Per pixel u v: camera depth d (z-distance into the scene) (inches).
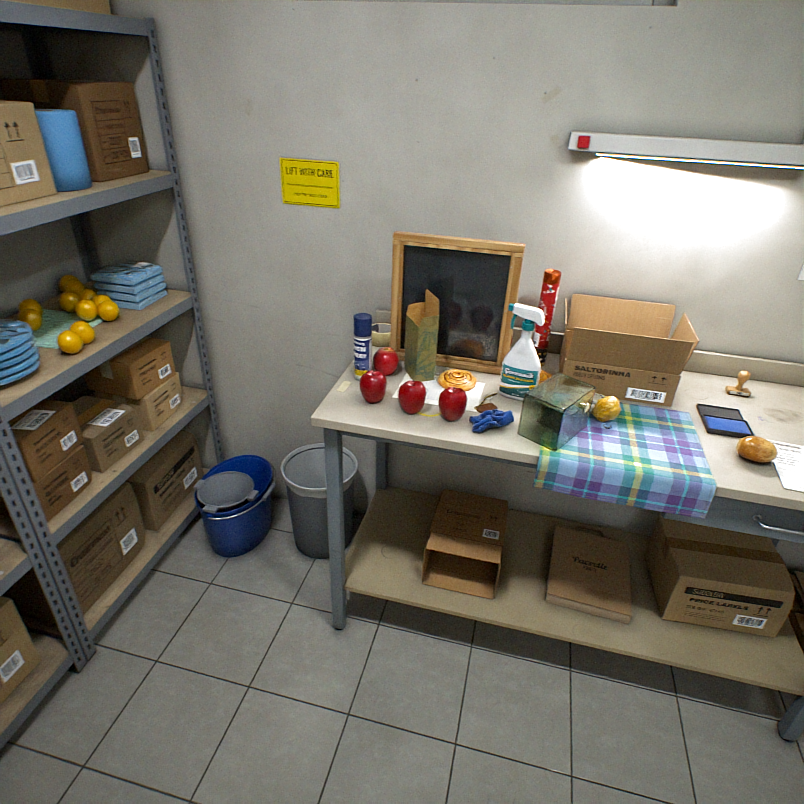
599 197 63.01
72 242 80.45
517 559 77.22
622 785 60.84
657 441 55.68
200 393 89.45
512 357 59.93
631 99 57.78
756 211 59.92
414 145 65.14
